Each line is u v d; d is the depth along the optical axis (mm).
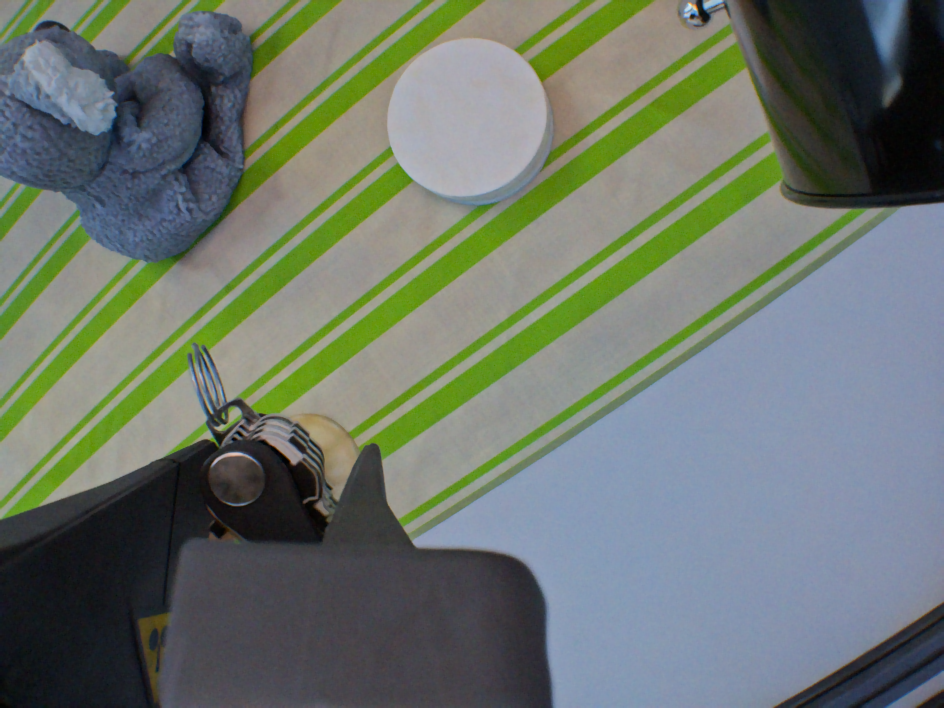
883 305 396
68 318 533
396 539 91
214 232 493
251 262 488
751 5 95
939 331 389
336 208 470
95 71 359
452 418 465
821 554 419
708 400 427
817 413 412
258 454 129
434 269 458
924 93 74
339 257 473
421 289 462
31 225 535
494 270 449
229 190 468
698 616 441
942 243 383
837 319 404
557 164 434
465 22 437
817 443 414
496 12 432
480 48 399
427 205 455
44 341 541
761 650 433
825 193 99
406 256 462
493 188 406
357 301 473
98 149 376
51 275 533
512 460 459
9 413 560
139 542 111
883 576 410
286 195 477
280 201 479
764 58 99
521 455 457
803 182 105
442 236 455
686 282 423
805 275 405
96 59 368
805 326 409
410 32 446
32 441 556
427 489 474
